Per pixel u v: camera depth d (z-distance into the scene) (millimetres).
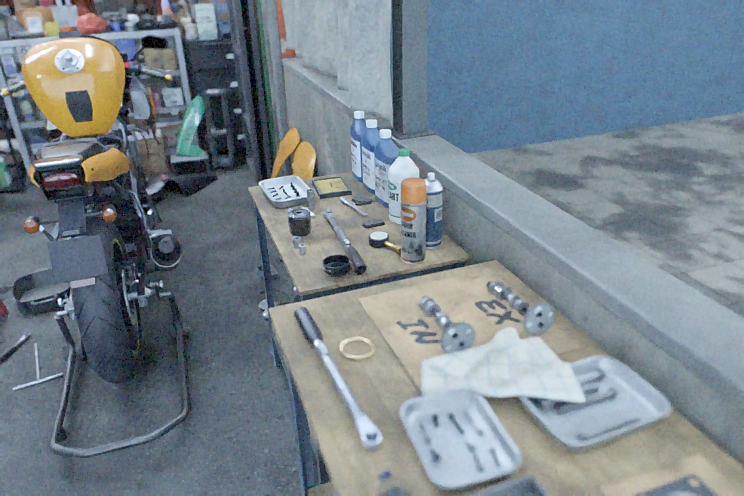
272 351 2388
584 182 4005
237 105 4551
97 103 2347
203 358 2397
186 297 2825
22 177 4124
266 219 1764
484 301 1245
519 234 1347
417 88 1942
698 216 3466
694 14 4775
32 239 3458
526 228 1336
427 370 1047
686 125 5133
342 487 832
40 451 1973
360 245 1592
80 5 6576
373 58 2020
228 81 4452
